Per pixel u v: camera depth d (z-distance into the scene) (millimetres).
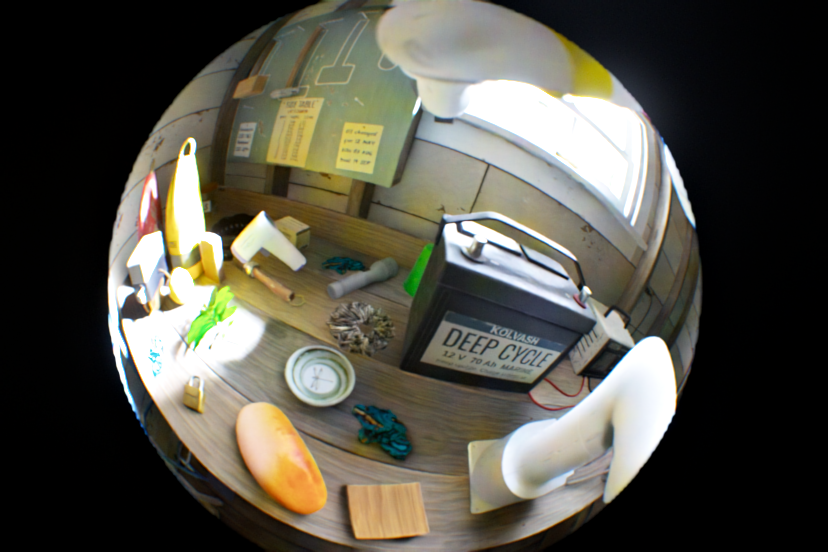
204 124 354
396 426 266
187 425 129
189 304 283
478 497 186
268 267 445
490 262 263
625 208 430
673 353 417
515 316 261
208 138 433
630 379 89
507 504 169
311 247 550
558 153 447
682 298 366
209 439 141
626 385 91
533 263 318
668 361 52
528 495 136
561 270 327
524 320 263
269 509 105
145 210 158
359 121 413
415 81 336
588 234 513
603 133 330
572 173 401
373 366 343
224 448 146
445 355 313
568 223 520
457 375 337
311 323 372
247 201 568
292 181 623
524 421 310
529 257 313
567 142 422
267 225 359
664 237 299
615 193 449
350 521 136
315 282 455
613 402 100
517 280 248
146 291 168
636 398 68
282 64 293
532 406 339
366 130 423
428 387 337
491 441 268
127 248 177
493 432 288
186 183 218
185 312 266
